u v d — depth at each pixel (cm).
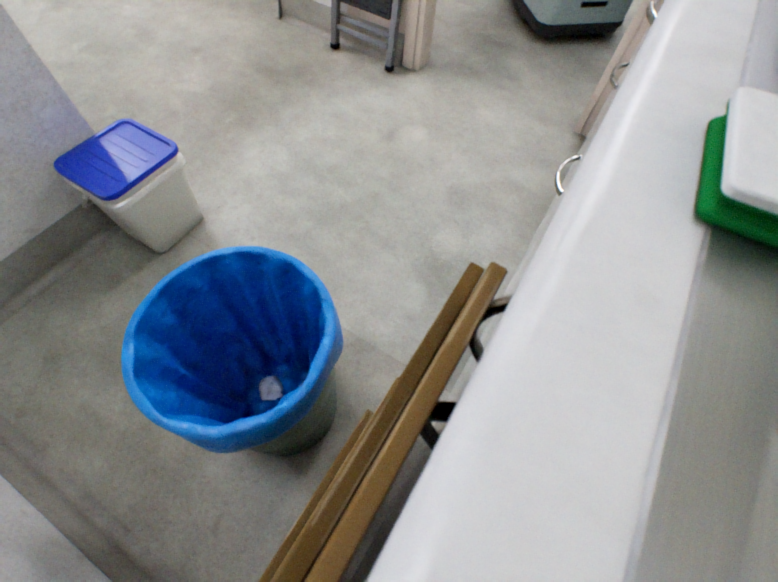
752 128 24.0
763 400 18.3
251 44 189.4
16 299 113.9
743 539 15.4
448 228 136.1
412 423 22.7
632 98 30.8
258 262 70.5
